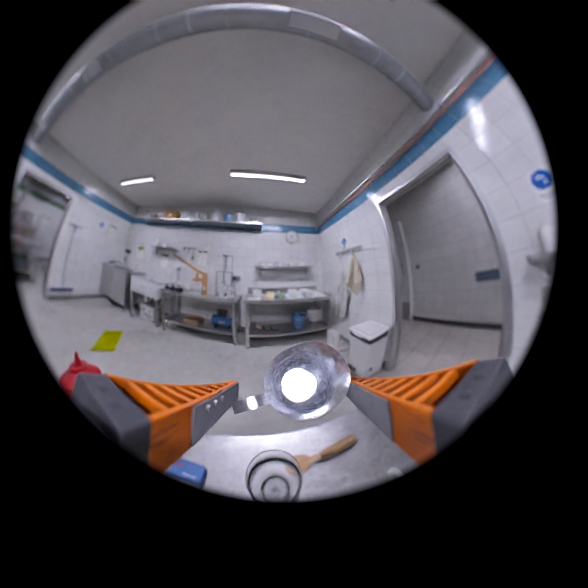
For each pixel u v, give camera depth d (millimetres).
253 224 2483
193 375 551
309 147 1348
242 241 2557
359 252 1535
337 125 1012
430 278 1168
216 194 2261
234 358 1031
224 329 1510
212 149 1274
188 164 1421
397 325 742
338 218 2128
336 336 1227
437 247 1133
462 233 708
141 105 411
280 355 74
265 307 2169
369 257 1336
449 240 924
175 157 1233
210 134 1063
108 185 1097
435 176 1104
